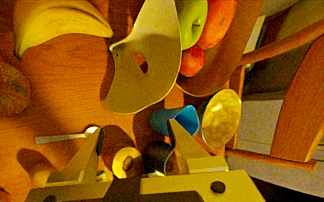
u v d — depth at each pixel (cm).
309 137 54.5
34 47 29.5
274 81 153.6
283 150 59.9
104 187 8.9
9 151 32.4
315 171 122.5
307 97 52.7
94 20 29.3
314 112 52.6
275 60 150.7
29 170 35.0
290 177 133.0
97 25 29.9
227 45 41.9
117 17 33.6
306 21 139.9
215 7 34.6
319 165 120.3
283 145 59.4
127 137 42.5
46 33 27.2
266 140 137.6
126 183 8.1
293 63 144.6
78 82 34.0
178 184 8.3
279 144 60.2
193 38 34.3
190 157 10.8
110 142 40.9
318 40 50.6
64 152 37.0
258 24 100.2
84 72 33.9
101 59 34.6
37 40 27.1
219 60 42.8
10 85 27.6
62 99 33.7
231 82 65.2
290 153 58.7
